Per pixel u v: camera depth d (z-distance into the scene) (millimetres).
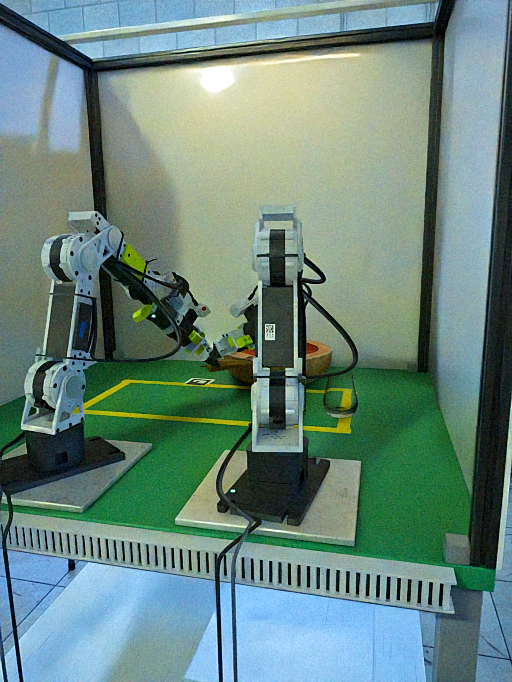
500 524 624
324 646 1124
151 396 1366
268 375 802
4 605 1866
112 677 1265
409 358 1588
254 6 3626
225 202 1629
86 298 930
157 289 1121
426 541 698
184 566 707
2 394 1315
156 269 1729
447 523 741
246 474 859
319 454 984
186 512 762
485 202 774
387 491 837
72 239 896
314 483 824
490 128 753
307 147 1538
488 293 594
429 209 1471
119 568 1688
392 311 1573
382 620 1439
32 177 1401
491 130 746
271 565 678
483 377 604
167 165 1650
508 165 547
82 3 3913
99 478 875
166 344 1773
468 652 676
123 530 742
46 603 1873
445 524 738
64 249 888
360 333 1609
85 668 1292
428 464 933
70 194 1576
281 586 678
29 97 1378
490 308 579
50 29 4014
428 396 1328
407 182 1492
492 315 579
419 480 873
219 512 760
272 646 1127
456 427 979
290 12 1310
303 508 748
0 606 1861
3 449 914
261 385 785
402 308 1564
